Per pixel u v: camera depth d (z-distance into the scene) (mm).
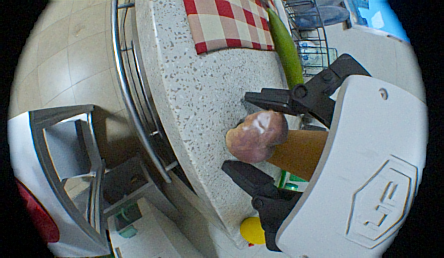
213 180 102
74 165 269
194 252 302
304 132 143
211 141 92
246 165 106
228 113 101
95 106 483
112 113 579
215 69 82
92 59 388
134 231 233
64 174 211
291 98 65
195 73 72
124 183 610
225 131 102
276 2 153
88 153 388
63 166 213
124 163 614
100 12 270
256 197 72
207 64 76
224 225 147
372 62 142
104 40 401
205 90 80
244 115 118
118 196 569
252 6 98
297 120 397
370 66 159
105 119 548
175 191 817
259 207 68
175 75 63
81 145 320
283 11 158
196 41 63
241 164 105
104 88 507
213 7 63
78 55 297
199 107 79
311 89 53
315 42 313
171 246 214
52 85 192
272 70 156
